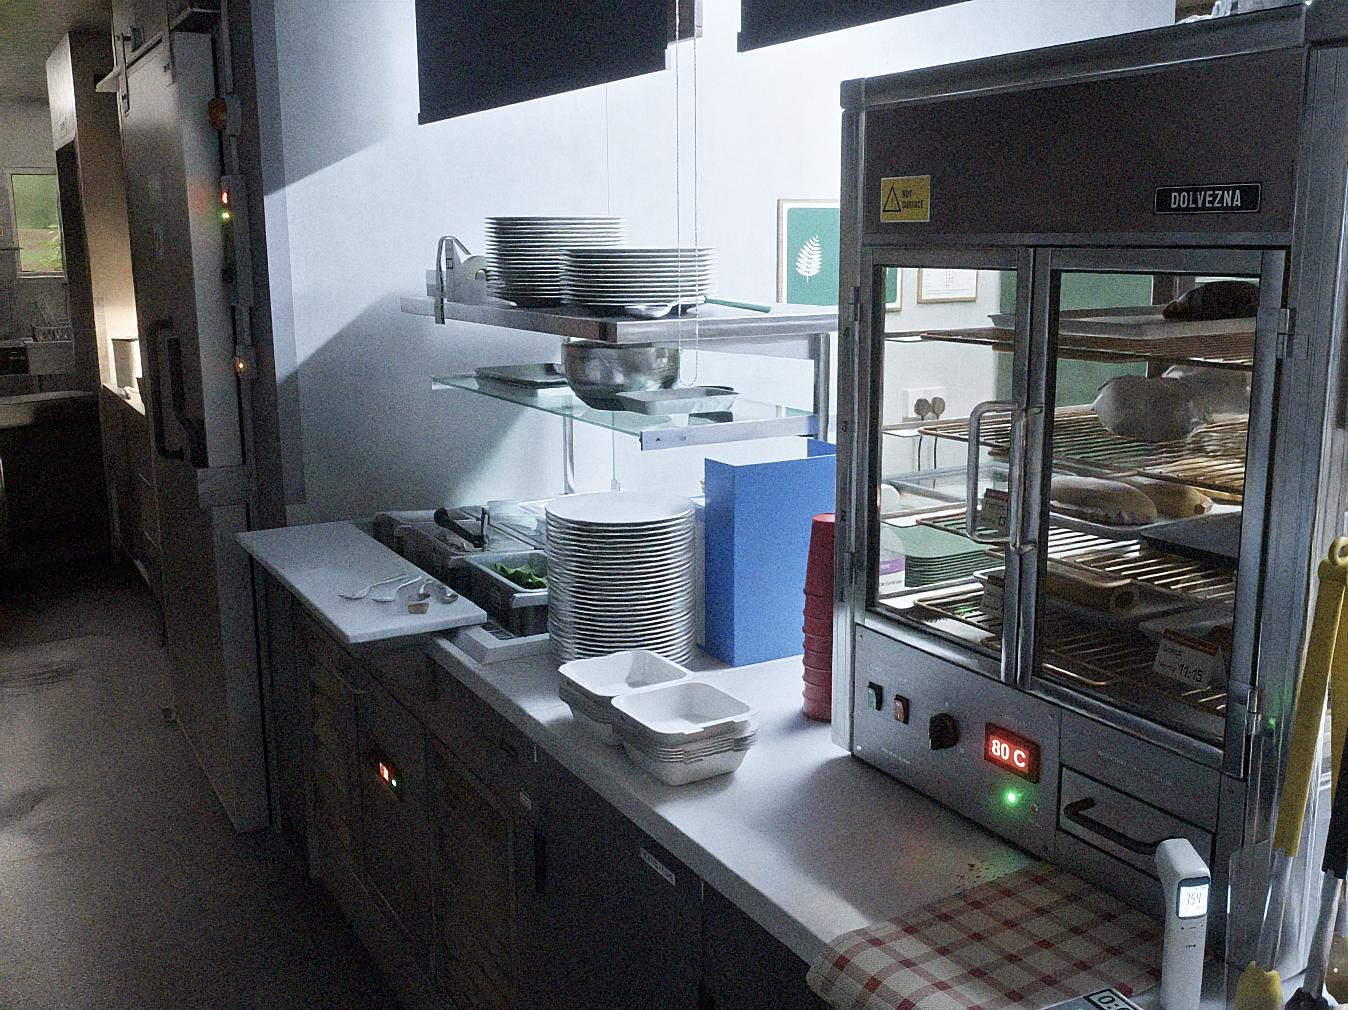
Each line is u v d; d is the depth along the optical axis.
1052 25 3.982
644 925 1.616
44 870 3.287
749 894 1.364
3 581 6.065
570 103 3.239
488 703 1.991
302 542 2.732
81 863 3.323
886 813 1.523
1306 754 1.036
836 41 3.600
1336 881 1.011
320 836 3.192
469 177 3.140
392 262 3.080
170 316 3.520
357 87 2.974
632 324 2.102
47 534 6.478
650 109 3.351
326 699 3.034
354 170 3.001
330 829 3.060
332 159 2.972
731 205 3.518
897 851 1.429
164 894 3.162
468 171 3.137
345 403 3.079
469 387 3.228
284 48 2.881
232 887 3.194
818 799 1.562
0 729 4.235
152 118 3.455
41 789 3.771
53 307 9.055
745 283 3.581
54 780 3.833
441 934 2.374
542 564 2.642
